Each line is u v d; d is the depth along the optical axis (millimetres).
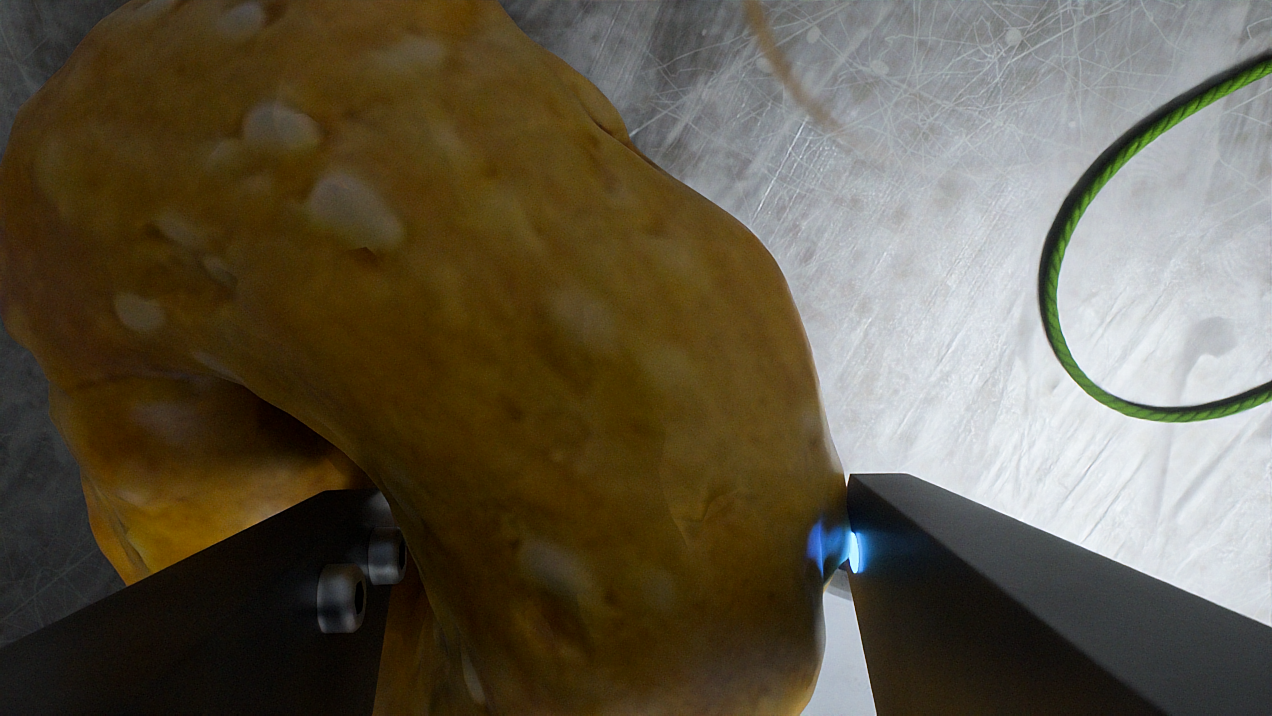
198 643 62
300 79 85
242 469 120
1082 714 57
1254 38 227
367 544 104
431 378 84
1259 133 235
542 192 85
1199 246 245
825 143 238
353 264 83
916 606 89
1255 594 281
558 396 86
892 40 229
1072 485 269
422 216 83
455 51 87
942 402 261
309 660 84
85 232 95
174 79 91
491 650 91
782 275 95
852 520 112
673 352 87
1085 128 235
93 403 109
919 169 239
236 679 68
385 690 125
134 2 99
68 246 97
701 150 239
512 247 84
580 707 90
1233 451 265
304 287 84
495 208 84
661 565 87
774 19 228
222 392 111
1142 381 258
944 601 81
